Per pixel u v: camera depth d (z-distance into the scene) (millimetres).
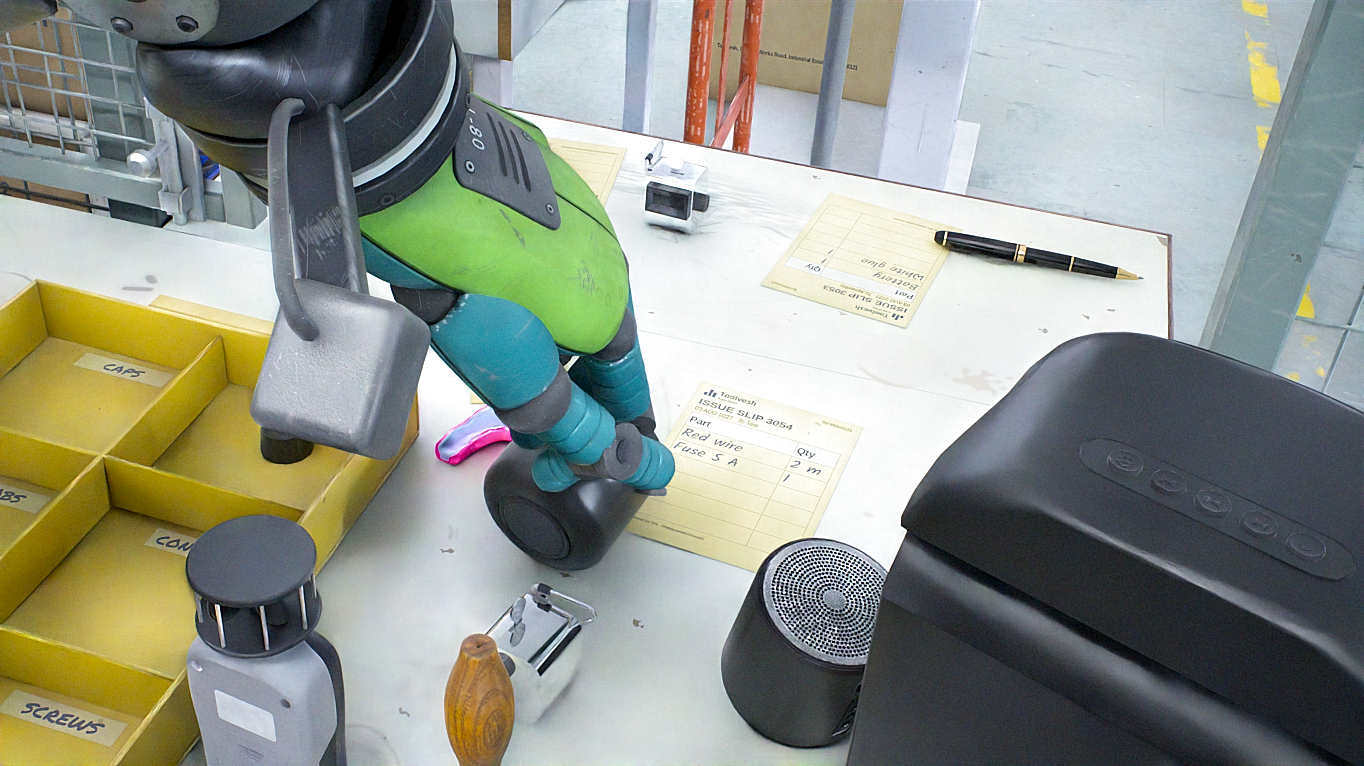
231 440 847
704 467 863
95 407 861
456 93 335
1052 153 3202
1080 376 511
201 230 1029
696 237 1068
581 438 413
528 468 740
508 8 1707
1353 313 863
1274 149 810
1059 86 3478
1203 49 3714
